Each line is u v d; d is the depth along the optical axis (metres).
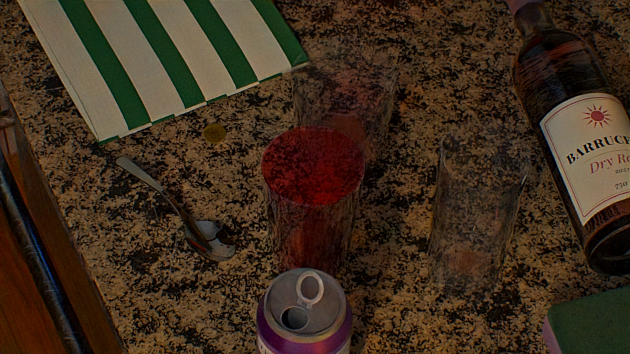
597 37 1.343
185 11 1.341
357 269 1.184
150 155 1.247
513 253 1.197
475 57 1.324
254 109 1.281
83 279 1.491
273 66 1.304
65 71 1.290
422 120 1.278
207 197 1.223
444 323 1.155
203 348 1.136
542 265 1.190
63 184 1.227
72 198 1.218
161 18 1.335
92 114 1.263
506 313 1.162
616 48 1.336
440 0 1.365
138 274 1.175
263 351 1.037
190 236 1.193
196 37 1.322
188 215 1.200
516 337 1.149
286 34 1.325
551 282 1.180
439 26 1.345
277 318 1.015
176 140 1.258
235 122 1.271
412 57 1.322
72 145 1.252
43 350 2.173
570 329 1.116
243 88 1.293
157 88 1.285
